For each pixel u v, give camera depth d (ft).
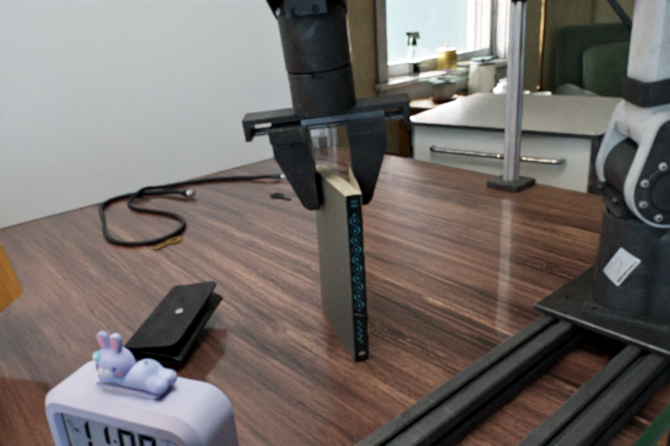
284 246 2.708
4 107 3.081
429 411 1.438
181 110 3.743
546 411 1.538
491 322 1.970
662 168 1.496
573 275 2.250
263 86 4.109
